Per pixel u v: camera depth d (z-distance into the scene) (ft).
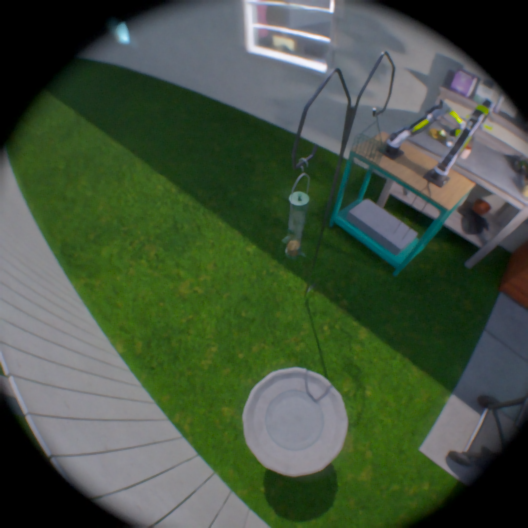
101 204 8.825
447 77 5.627
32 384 2.332
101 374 4.213
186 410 5.414
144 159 10.127
